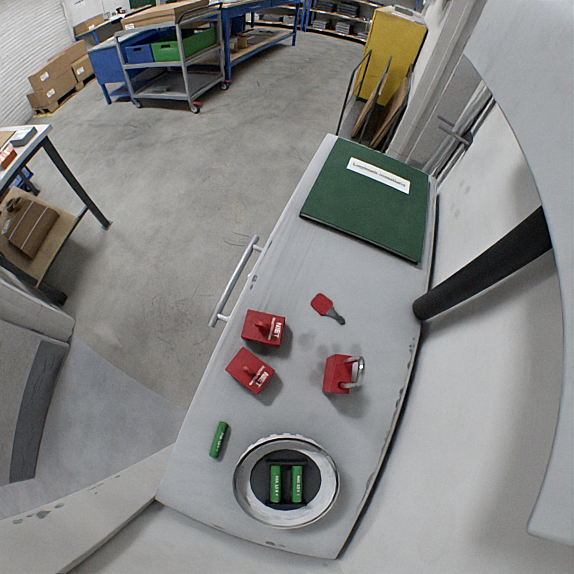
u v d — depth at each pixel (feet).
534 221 0.422
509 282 0.636
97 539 0.310
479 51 0.373
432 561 0.342
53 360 2.962
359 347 0.996
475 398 0.604
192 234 4.430
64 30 4.567
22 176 3.742
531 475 0.279
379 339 1.016
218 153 5.279
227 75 6.277
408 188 1.309
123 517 0.479
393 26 4.120
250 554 0.623
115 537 0.391
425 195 1.309
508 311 0.604
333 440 0.852
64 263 3.932
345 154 1.356
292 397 0.902
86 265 3.980
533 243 0.438
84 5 4.317
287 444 0.763
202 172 5.018
